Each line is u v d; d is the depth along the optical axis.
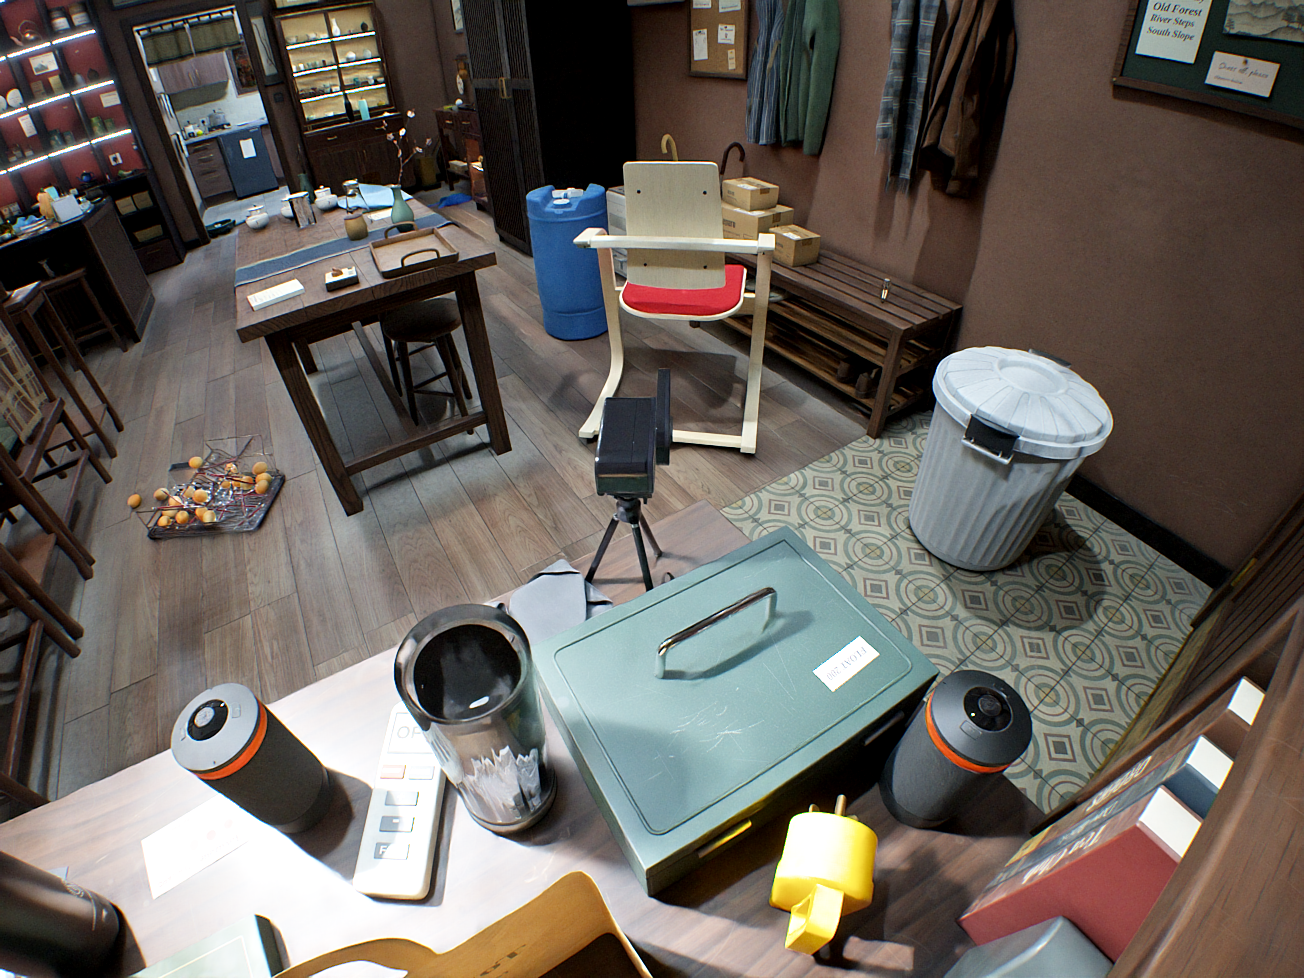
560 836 0.395
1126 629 1.353
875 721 0.367
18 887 0.254
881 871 0.361
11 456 1.503
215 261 4.412
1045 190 1.467
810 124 1.947
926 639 1.397
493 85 3.025
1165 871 0.182
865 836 0.301
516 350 2.668
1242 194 1.039
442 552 1.712
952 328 1.918
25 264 2.784
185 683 1.367
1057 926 0.229
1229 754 0.194
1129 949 0.096
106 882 0.350
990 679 0.331
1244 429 1.227
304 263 1.645
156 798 0.406
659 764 0.352
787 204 2.377
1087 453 1.181
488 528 1.785
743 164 2.492
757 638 0.420
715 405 2.239
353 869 0.375
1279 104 0.886
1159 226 1.240
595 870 0.376
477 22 2.887
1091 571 1.514
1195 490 1.395
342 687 0.494
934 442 1.458
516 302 3.104
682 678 0.399
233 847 0.381
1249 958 0.081
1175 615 1.366
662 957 0.331
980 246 1.725
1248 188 1.023
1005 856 0.357
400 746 0.432
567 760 0.441
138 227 4.498
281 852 0.381
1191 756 0.195
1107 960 0.212
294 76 4.376
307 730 0.461
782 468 1.935
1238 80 0.934
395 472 2.018
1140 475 1.533
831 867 0.285
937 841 0.372
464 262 1.533
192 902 0.347
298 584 1.632
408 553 1.714
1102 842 0.210
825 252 2.272
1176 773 0.197
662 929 0.345
